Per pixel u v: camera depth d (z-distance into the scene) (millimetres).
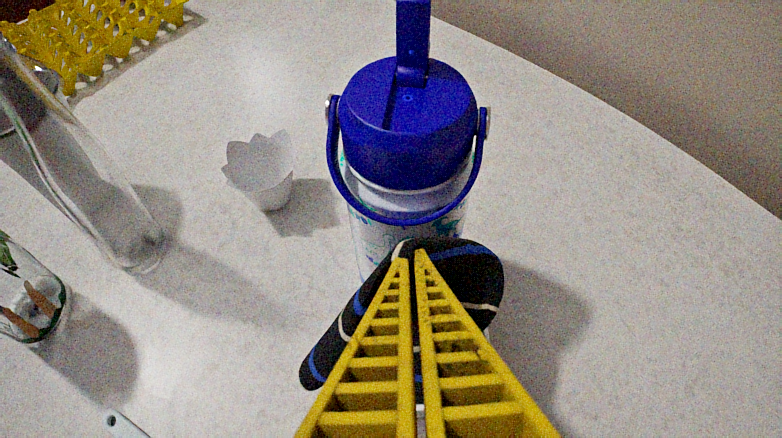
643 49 435
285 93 462
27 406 266
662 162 405
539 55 549
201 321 316
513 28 549
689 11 365
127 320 314
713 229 358
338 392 83
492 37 584
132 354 298
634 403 276
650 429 263
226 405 280
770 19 313
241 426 272
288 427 273
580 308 320
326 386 84
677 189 385
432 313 120
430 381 84
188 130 434
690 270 335
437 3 608
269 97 459
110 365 291
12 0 2779
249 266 343
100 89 491
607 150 412
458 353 94
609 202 376
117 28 586
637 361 293
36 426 258
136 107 462
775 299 314
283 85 470
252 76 482
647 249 348
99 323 311
